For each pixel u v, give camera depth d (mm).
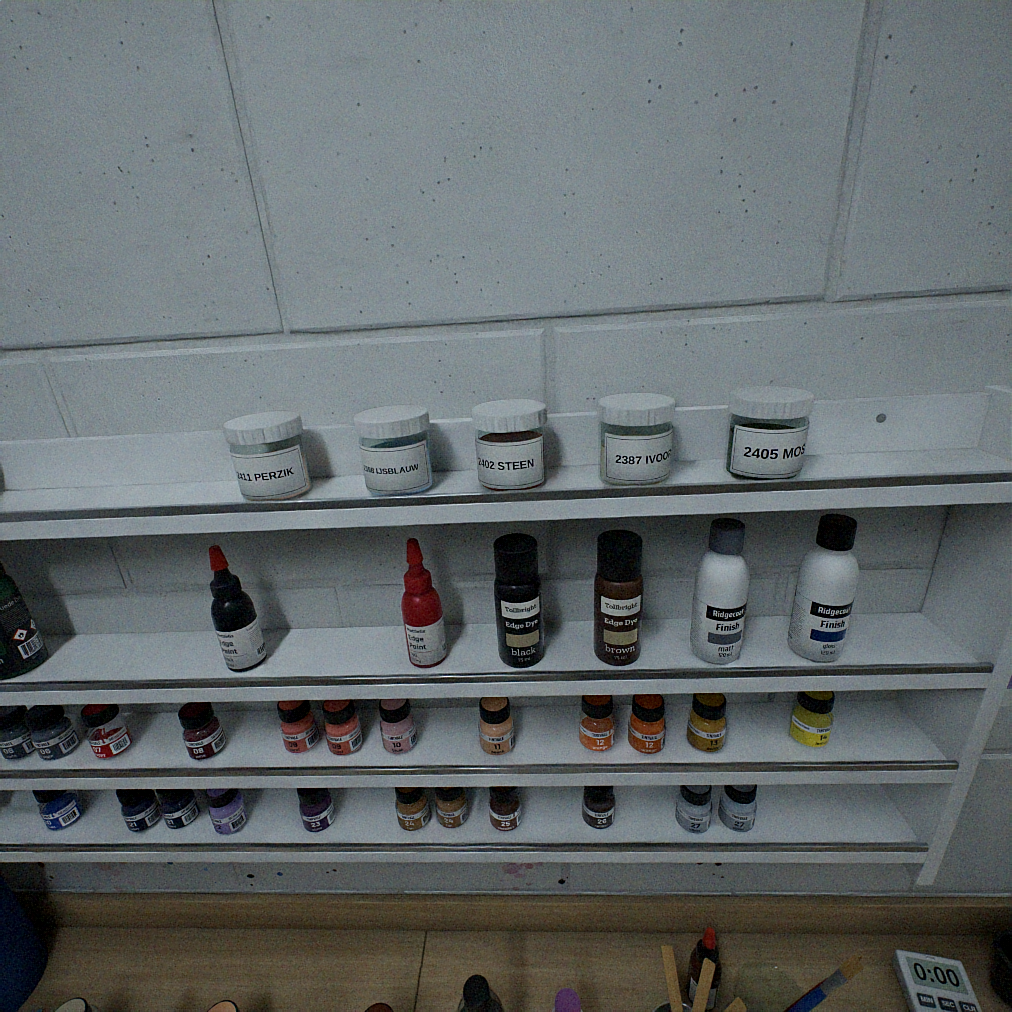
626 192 402
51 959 735
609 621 464
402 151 398
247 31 375
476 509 409
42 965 720
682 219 408
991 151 384
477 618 555
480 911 718
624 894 717
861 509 492
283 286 439
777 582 527
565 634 530
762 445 395
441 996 670
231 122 396
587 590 537
